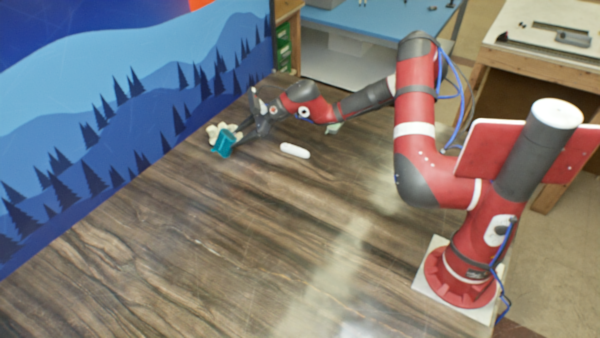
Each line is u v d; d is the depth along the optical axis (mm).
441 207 922
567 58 1636
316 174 1425
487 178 835
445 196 890
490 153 780
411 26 2332
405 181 912
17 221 1085
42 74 993
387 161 1474
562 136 667
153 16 1219
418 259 1159
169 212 1295
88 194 1262
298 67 2413
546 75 1707
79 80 1086
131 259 1163
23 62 944
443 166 896
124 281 1109
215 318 1029
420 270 1122
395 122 985
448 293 1058
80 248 1192
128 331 1004
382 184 1386
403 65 1013
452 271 1018
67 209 1214
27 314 1039
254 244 1200
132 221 1268
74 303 1061
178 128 1517
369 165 1459
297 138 1577
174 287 1095
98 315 1036
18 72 942
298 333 999
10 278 1118
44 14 944
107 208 1309
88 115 1152
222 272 1129
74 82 1076
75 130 1134
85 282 1108
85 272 1131
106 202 1329
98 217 1281
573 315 1745
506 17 1960
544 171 736
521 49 1703
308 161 1476
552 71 1684
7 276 1123
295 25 2212
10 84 937
